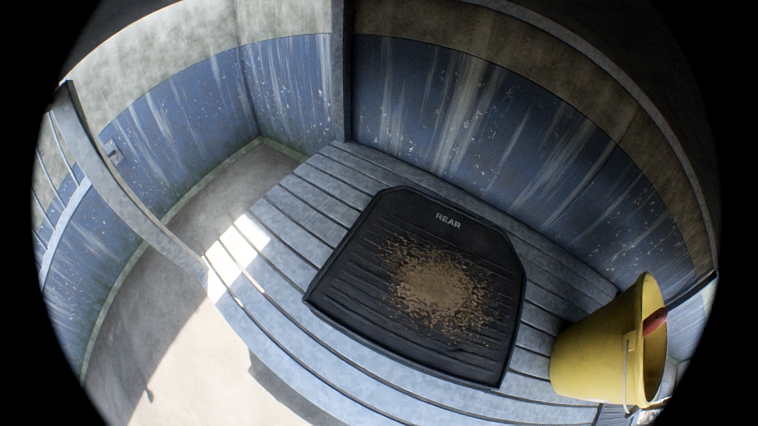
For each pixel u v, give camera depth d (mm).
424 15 299
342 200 506
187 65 440
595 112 215
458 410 358
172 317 405
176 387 235
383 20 347
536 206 463
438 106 455
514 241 458
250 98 866
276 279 360
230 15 451
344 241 416
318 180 539
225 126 815
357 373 266
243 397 321
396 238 440
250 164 942
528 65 261
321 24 415
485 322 323
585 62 168
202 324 436
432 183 565
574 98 236
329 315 322
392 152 648
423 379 263
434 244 433
